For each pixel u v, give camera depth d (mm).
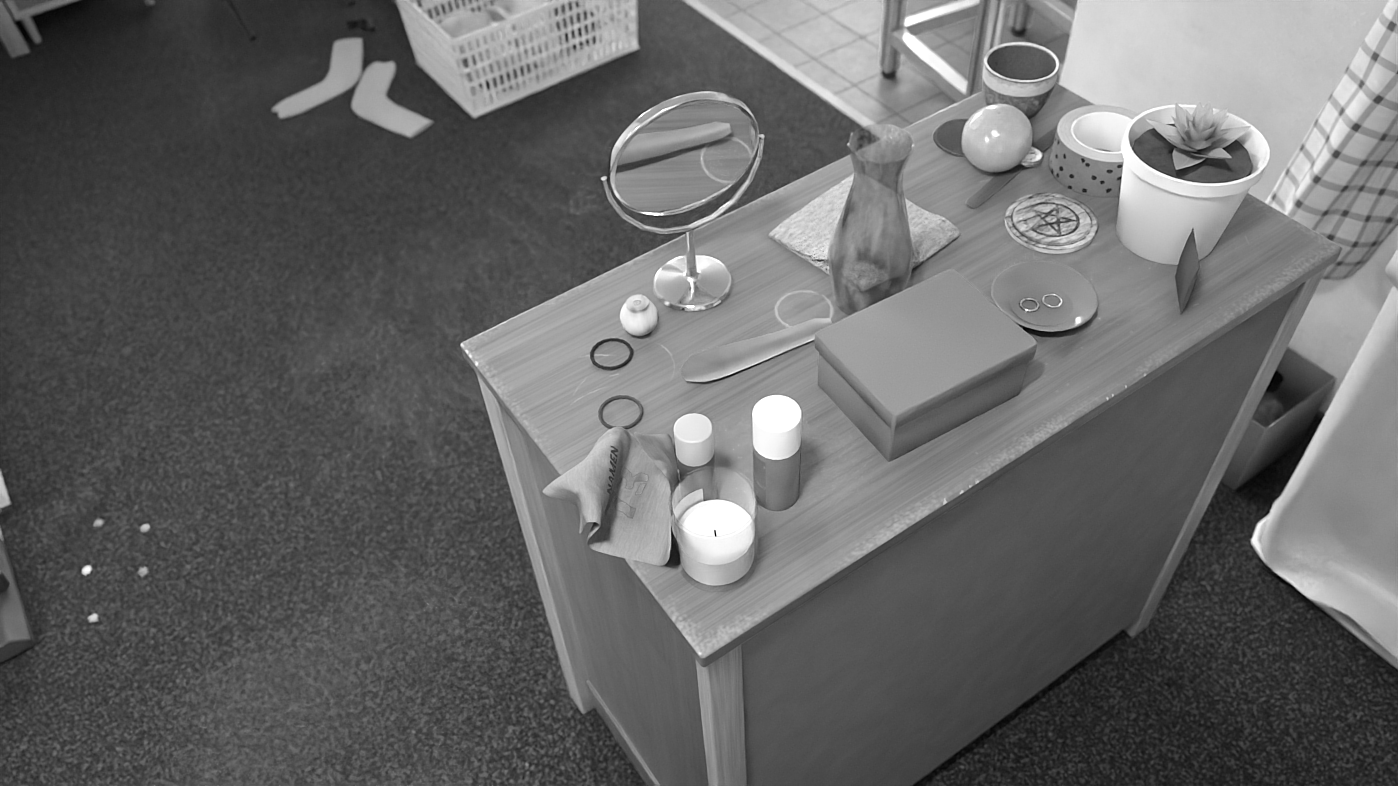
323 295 2451
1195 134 1107
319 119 2914
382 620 1888
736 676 988
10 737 1787
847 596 1030
